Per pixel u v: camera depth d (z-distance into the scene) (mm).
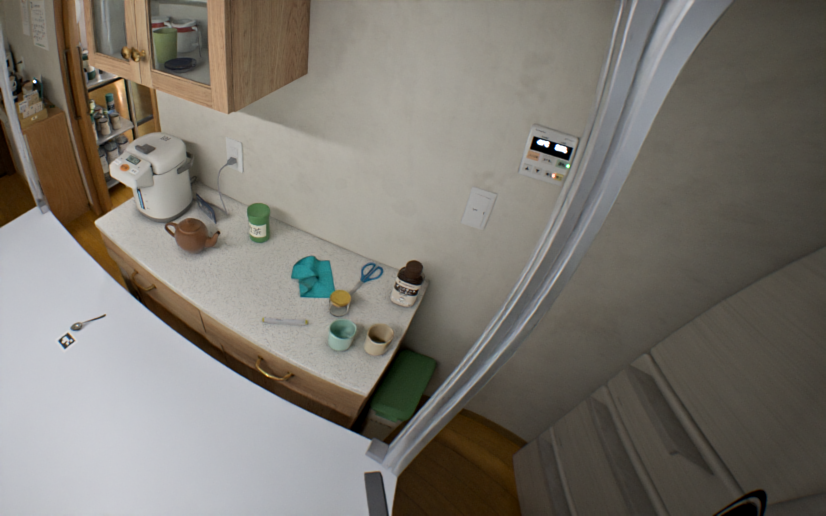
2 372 680
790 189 514
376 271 1097
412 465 1050
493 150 826
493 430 1144
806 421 460
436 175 932
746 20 469
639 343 730
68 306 894
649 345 720
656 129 574
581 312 790
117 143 2724
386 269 1104
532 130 741
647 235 641
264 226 1176
